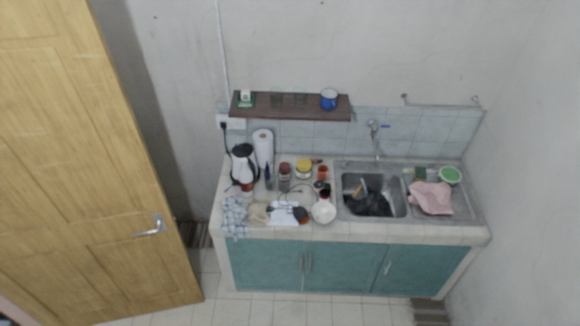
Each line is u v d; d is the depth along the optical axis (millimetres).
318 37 1813
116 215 1742
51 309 2236
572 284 1451
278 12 1725
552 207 1574
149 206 1731
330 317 2560
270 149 2224
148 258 2058
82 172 1498
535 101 1709
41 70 1159
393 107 2112
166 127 2281
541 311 1623
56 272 1959
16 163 1388
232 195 2116
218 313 2560
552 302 1557
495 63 1895
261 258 2258
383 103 2101
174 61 1934
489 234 2024
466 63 1899
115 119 1342
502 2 1667
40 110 1258
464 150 2350
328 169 2222
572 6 1504
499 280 1951
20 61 1126
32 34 1072
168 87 2058
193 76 2000
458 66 1913
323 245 2108
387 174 2321
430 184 2174
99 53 1154
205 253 2875
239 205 2115
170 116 2214
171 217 1831
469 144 2310
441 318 2575
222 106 2137
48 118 1287
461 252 2123
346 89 2036
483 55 1863
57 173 1473
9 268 1847
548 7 1647
